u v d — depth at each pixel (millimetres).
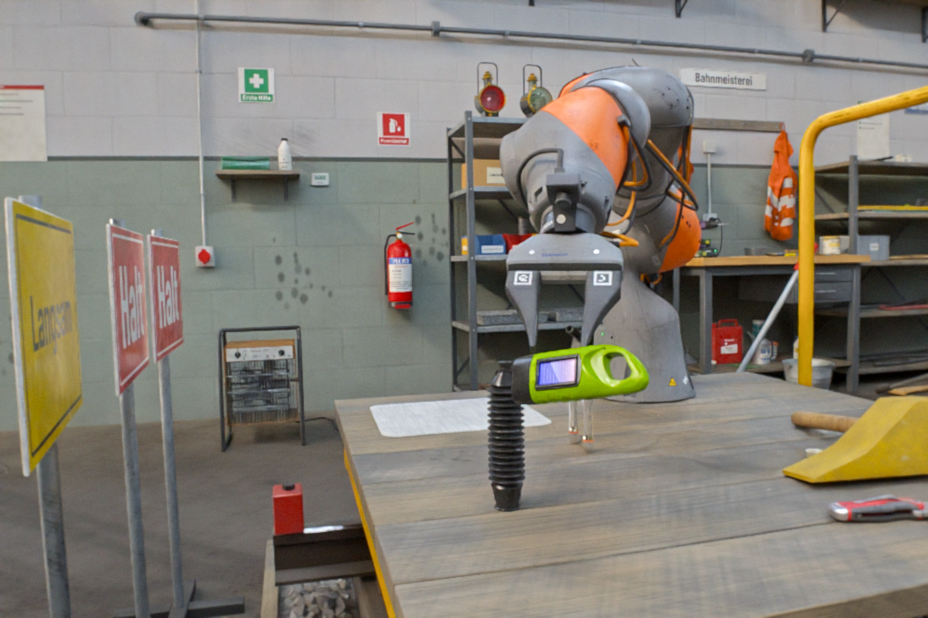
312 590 1742
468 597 641
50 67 3735
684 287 4756
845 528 773
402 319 4299
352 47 4123
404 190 4252
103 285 3874
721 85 4724
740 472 992
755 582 652
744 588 641
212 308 4025
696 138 4709
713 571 679
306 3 4043
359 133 4166
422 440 1220
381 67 4172
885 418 940
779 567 682
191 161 3946
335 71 4109
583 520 827
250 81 3993
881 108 1399
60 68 3748
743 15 4742
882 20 5030
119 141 3847
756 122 4795
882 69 5054
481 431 1276
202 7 3906
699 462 1047
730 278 4839
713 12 4684
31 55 3707
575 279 763
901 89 5107
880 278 5159
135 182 3881
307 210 4121
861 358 4804
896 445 911
